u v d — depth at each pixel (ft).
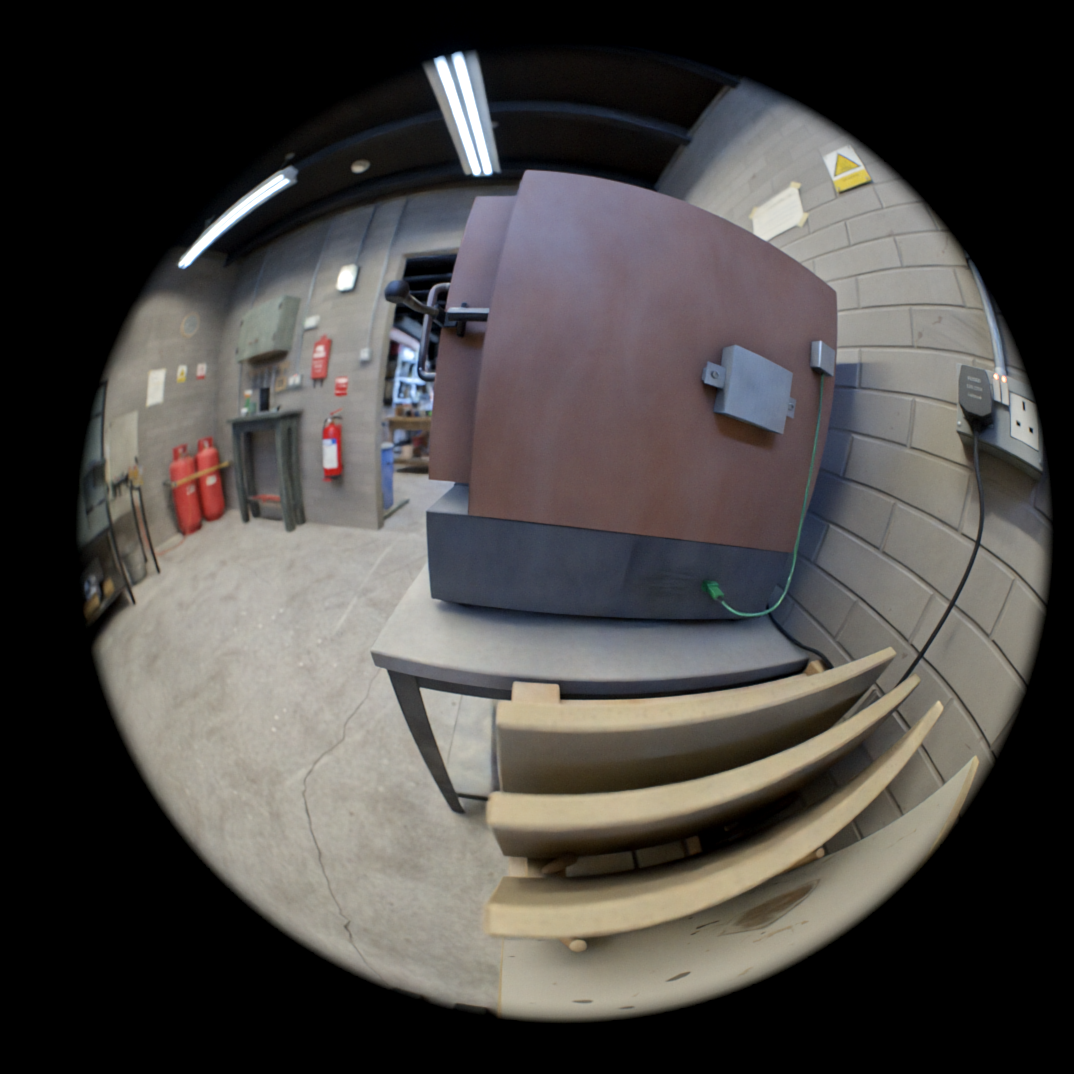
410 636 1.019
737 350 0.771
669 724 0.440
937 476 0.497
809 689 0.490
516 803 0.284
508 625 1.199
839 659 0.948
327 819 1.181
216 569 3.385
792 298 0.734
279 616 3.232
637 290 0.760
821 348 0.767
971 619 0.270
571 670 1.018
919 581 0.583
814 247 0.810
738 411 0.854
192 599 2.396
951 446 0.398
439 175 2.675
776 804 0.685
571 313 0.789
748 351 0.771
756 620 1.431
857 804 0.178
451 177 2.835
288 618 3.282
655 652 1.155
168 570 2.415
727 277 0.725
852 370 0.902
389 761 2.063
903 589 0.664
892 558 0.748
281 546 4.957
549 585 1.166
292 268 3.434
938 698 0.322
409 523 7.364
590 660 1.078
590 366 0.862
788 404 0.875
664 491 1.039
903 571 0.678
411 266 9.070
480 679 0.960
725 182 1.319
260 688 2.040
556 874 0.783
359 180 2.117
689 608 1.265
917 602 0.576
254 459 5.444
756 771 0.323
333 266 3.816
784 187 0.696
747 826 0.757
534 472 0.987
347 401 5.355
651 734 0.450
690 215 0.614
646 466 1.000
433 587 1.141
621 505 1.050
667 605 1.247
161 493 2.700
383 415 14.784
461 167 2.638
